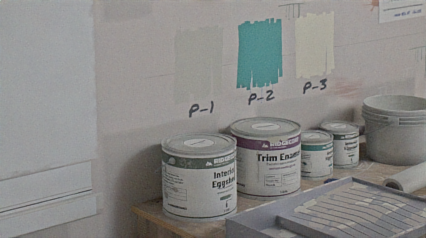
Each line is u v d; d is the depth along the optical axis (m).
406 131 2.231
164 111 2.018
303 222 1.798
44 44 1.794
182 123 2.058
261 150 1.988
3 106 1.753
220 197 1.879
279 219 1.838
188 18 2.027
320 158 2.141
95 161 1.914
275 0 2.198
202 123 2.097
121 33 1.914
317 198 1.913
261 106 2.215
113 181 1.953
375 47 2.469
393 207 1.836
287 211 1.858
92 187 1.918
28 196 1.816
